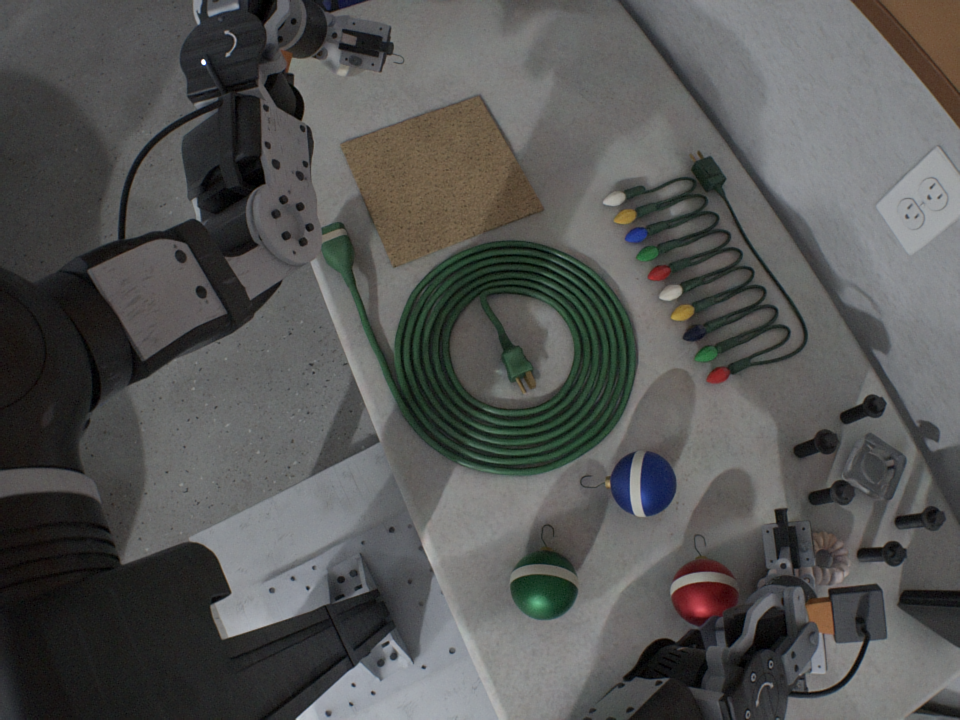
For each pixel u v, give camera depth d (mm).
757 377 681
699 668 380
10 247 1544
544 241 734
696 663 385
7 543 170
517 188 754
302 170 408
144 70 1760
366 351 683
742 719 337
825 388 678
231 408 1407
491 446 643
